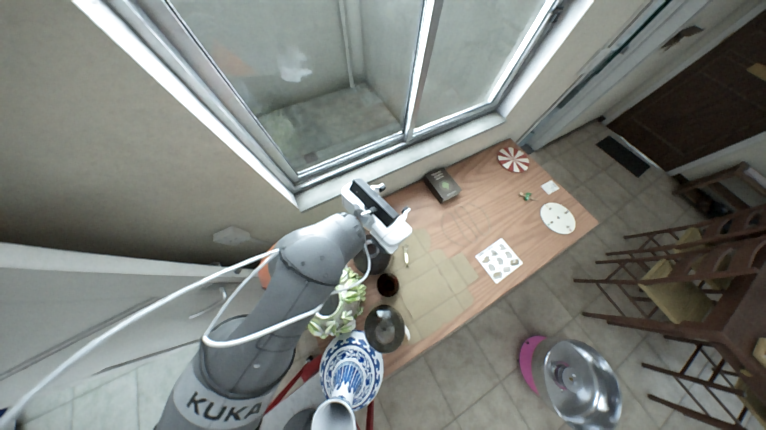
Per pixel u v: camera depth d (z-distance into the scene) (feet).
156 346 2.510
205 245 1.963
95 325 1.320
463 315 2.498
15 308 0.828
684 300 3.440
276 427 2.135
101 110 0.759
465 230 3.020
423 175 3.374
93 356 1.657
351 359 1.775
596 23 1.955
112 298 1.124
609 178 6.480
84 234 1.174
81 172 0.897
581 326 4.518
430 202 3.236
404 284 2.657
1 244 0.645
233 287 2.036
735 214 3.519
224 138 1.174
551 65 2.269
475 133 2.796
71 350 1.362
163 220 1.417
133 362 2.475
